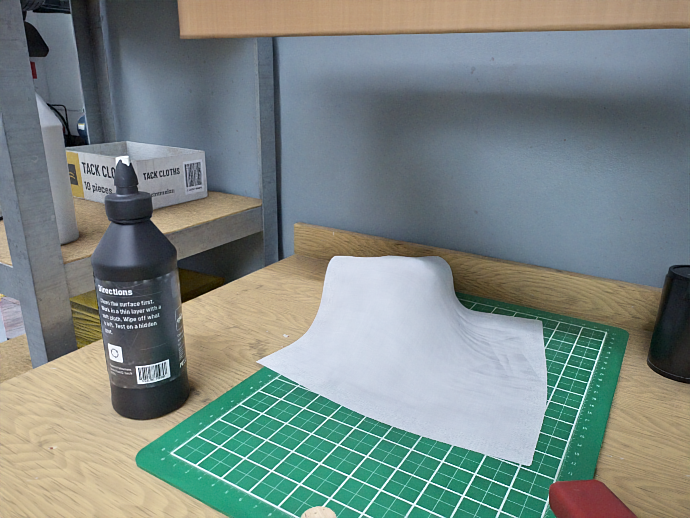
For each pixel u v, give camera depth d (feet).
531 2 1.098
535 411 1.536
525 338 1.962
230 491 1.230
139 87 3.270
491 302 2.276
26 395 1.592
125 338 1.401
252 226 2.753
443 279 2.018
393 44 2.375
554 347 1.908
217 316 2.124
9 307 9.067
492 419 1.497
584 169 2.114
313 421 1.481
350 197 2.707
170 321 1.447
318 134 2.703
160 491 1.239
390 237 2.651
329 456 1.348
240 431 1.435
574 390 1.649
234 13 1.481
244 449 1.367
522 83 2.145
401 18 1.245
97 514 1.172
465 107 2.288
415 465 1.322
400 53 2.370
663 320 1.726
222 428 1.446
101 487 1.248
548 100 2.113
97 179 2.712
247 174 3.015
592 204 2.134
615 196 2.084
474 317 2.118
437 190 2.456
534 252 2.305
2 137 1.674
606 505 1.092
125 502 1.206
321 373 1.706
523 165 2.230
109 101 3.336
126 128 3.432
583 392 1.639
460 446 1.386
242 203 2.801
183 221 2.450
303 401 1.570
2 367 2.867
